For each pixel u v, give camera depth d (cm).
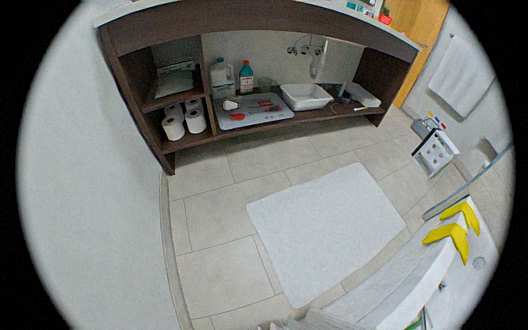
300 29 50.4
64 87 16.9
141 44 34.9
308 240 72.4
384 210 83.0
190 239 69.0
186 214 76.2
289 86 104.4
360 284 57.5
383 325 22.3
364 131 128.9
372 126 135.9
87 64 23.7
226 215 78.0
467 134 95.7
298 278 61.6
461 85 81.6
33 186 9.8
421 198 89.7
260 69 108.3
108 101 36.7
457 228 35.1
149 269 40.4
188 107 83.3
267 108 95.6
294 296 56.8
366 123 137.6
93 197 26.2
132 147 52.3
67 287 10.7
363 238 73.0
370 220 79.2
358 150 112.9
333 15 47.1
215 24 40.4
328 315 31.4
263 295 57.2
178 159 96.8
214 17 38.3
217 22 40.1
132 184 47.5
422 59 112.4
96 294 16.4
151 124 64.6
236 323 49.0
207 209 79.0
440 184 99.4
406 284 32.1
